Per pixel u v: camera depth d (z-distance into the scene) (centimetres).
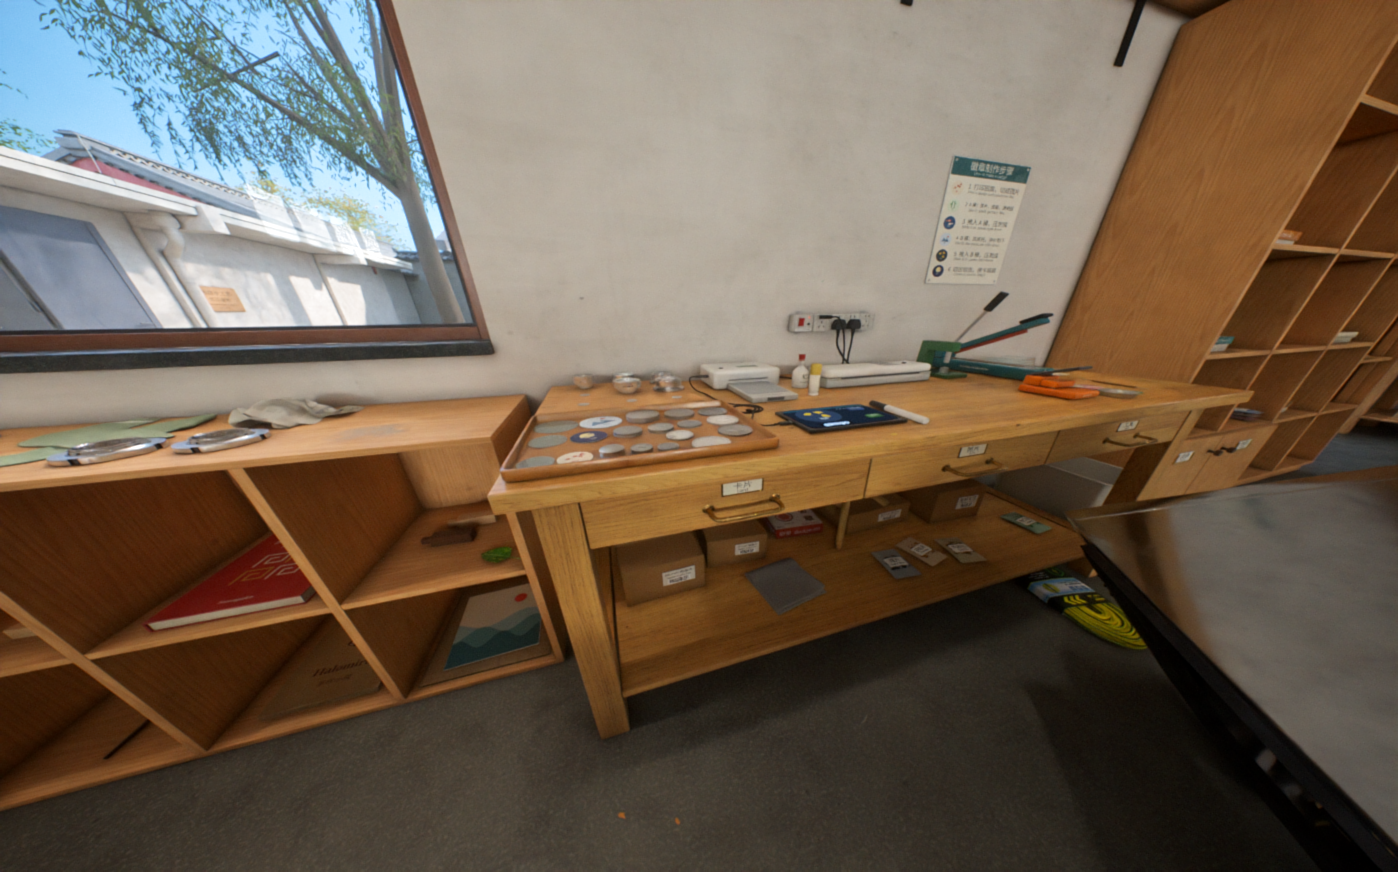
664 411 67.8
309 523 59.5
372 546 73.2
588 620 55.2
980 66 90.3
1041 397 77.2
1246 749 60.5
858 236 99.4
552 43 66.3
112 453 50.2
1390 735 26.3
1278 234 92.6
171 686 63.5
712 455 46.9
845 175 91.6
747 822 58.0
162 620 57.6
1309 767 28.1
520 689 79.0
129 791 62.6
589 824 57.9
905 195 98.5
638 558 84.8
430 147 72.7
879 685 79.0
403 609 79.7
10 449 55.1
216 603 60.9
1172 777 62.9
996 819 58.0
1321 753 26.9
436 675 80.3
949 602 101.3
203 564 71.2
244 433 56.8
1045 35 91.9
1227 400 78.7
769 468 47.6
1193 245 105.3
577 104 70.8
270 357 70.6
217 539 74.3
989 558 99.6
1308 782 28.1
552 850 55.2
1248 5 91.3
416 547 78.6
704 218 86.0
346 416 71.4
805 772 64.2
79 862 54.5
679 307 93.0
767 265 95.2
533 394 91.1
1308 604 35.3
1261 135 92.3
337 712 73.5
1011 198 108.4
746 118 80.1
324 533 62.2
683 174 81.0
